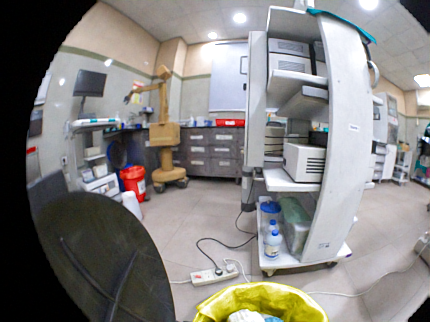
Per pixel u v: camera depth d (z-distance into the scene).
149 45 1.476
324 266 0.618
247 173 0.956
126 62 1.156
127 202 0.832
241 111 2.496
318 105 0.448
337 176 0.408
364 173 0.403
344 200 0.429
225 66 2.228
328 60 0.324
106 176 0.846
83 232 0.062
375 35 0.846
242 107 2.421
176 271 0.565
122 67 1.120
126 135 1.505
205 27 1.612
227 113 2.510
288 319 0.211
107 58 0.742
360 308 0.234
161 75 1.165
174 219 1.072
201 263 0.667
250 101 0.559
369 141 0.375
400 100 2.116
